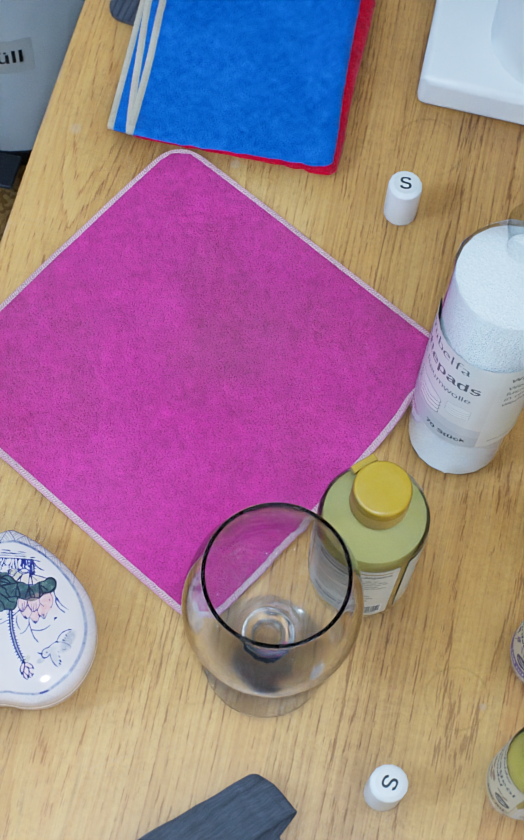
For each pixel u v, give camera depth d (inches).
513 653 33.77
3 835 32.70
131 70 39.81
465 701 34.10
